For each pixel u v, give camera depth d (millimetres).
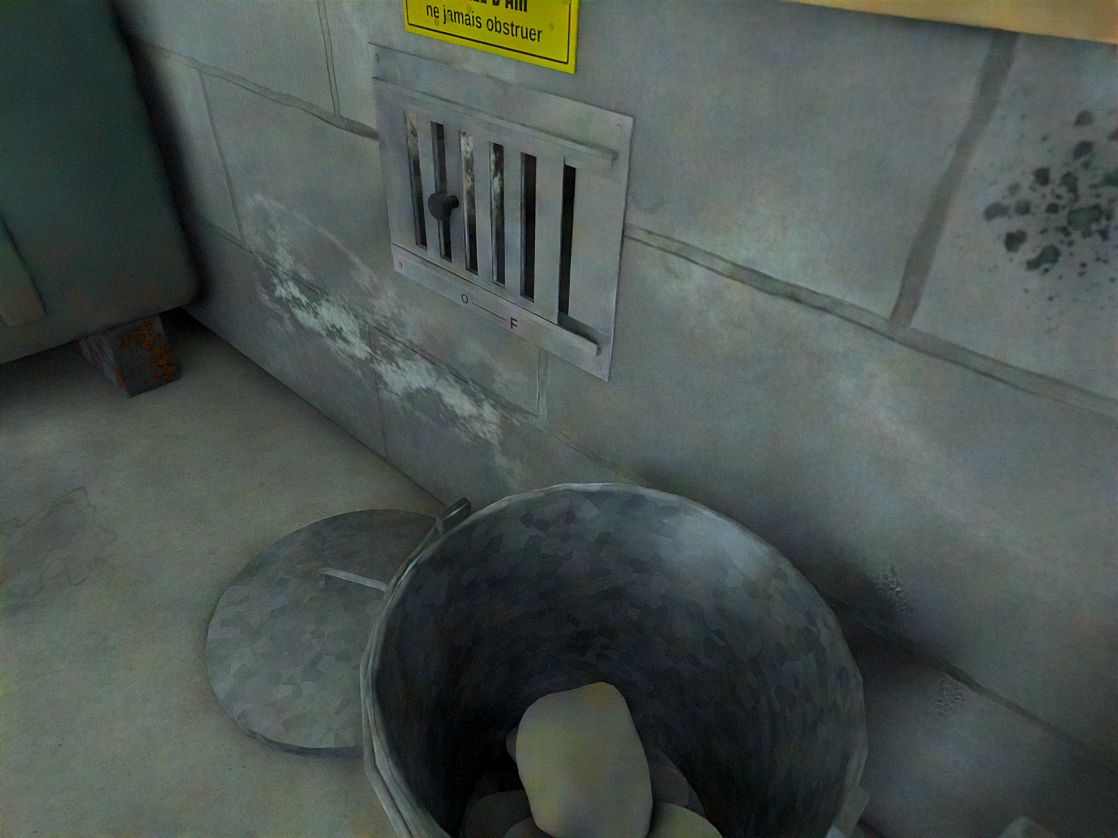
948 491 397
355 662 627
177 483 838
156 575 732
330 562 711
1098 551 358
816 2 318
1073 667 394
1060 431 345
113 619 690
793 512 478
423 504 825
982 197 324
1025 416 353
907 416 393
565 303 596
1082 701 399
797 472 461
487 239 558
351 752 589
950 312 355
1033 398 347
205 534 778
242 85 719
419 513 789
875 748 524
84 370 1009
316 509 813
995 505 382
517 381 624
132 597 710
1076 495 353
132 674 645
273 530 786
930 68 316
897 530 430
